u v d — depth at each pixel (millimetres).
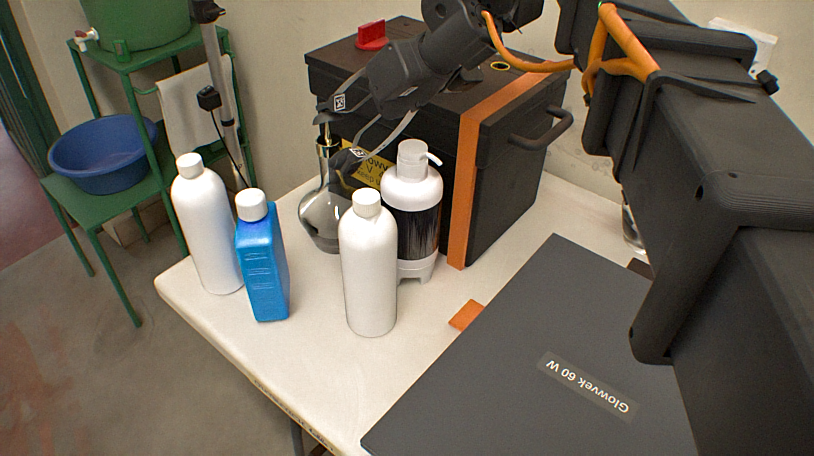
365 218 531
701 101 146
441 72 479
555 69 291
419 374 606
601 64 188
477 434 534
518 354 607
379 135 697
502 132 596
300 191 856
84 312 1562
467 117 574
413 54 464
